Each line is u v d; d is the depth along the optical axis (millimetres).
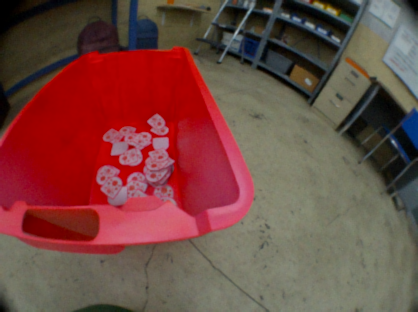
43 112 166
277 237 445
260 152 675
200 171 244
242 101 950
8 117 368
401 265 381
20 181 109
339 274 373
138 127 587
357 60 955
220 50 2100
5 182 72
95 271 255
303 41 1331
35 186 148
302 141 849
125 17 854
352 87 879
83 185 339
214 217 106
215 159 180
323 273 376
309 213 532
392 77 678
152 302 257
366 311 227
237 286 330
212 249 386
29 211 72
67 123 264
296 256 411
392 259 422
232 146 154
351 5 457
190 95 285
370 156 1285
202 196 249
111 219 98
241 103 927
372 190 812
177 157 474
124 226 98
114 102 498
